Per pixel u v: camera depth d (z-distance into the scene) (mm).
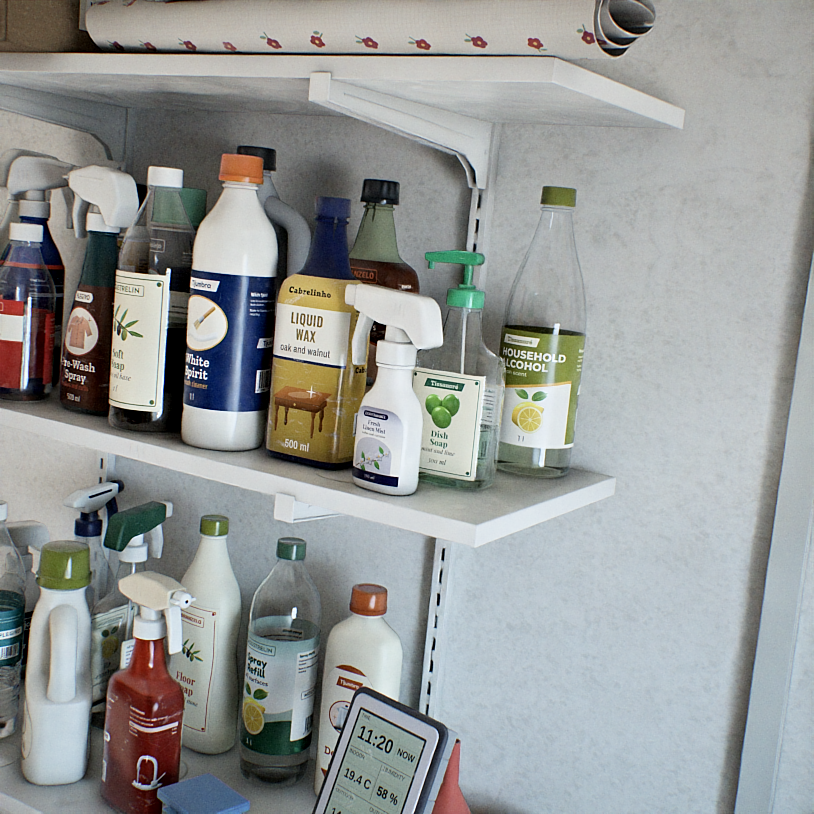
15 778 1248
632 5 812
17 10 1066
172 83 1101
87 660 1279
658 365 1118
